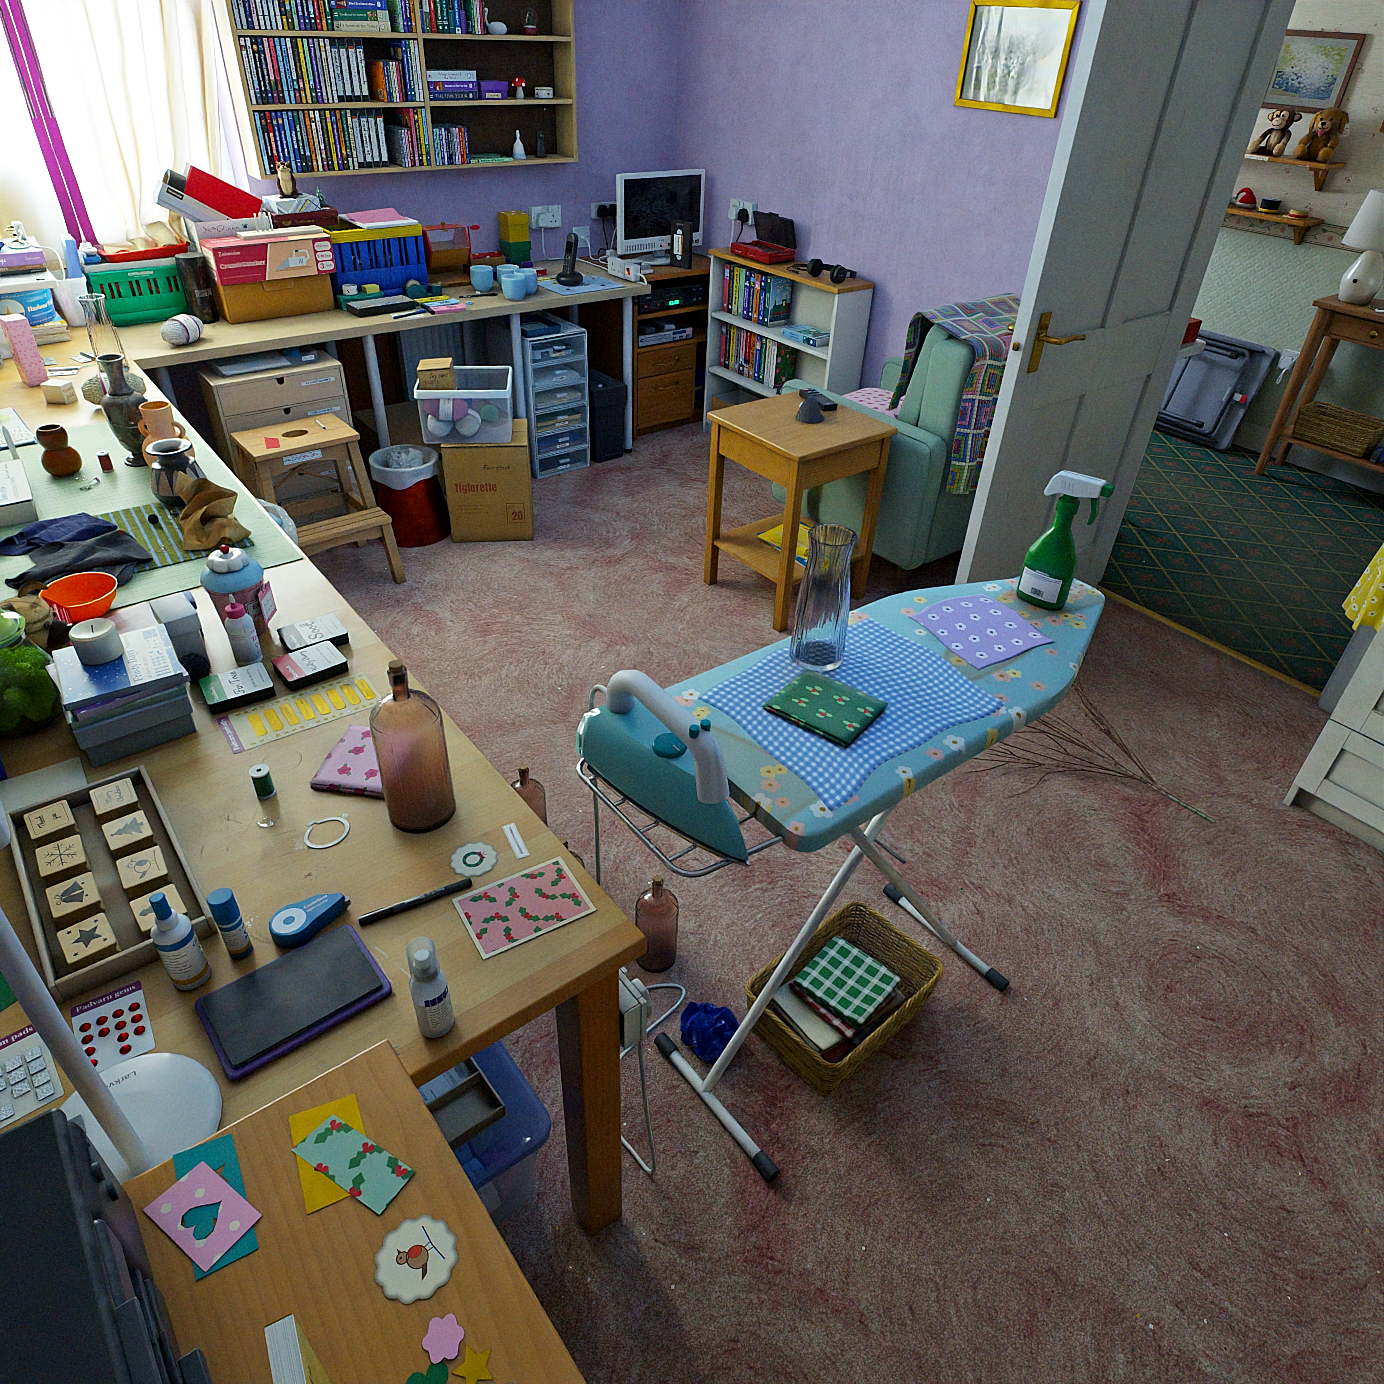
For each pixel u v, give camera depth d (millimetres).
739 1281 1497
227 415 2988
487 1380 644
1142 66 2108
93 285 2975
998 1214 1597
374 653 1576
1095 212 2268
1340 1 3754
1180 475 4307
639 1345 1418
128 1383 512
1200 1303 1494
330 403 3173
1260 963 2054
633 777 1120
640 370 4190
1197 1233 1583
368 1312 674
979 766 2561
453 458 3287
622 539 3558
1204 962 2050
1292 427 4320
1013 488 2668
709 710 1274
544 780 2443
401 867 1193
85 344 2853
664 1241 1541
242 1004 1004
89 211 2994
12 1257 558
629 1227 1557
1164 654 3060
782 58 3630
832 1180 1634
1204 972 2028
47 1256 560
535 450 3890
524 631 3014
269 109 3126
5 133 2785
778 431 2840
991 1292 1497
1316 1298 1506
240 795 1286
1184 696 2871
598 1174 1432
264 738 1385
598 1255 1520
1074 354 2497
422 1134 783
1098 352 2567
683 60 4051
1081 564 3167
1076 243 2282
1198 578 3498
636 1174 1629
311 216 3245
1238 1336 1457
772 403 3041
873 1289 1495
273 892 1151
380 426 3450
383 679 1517
